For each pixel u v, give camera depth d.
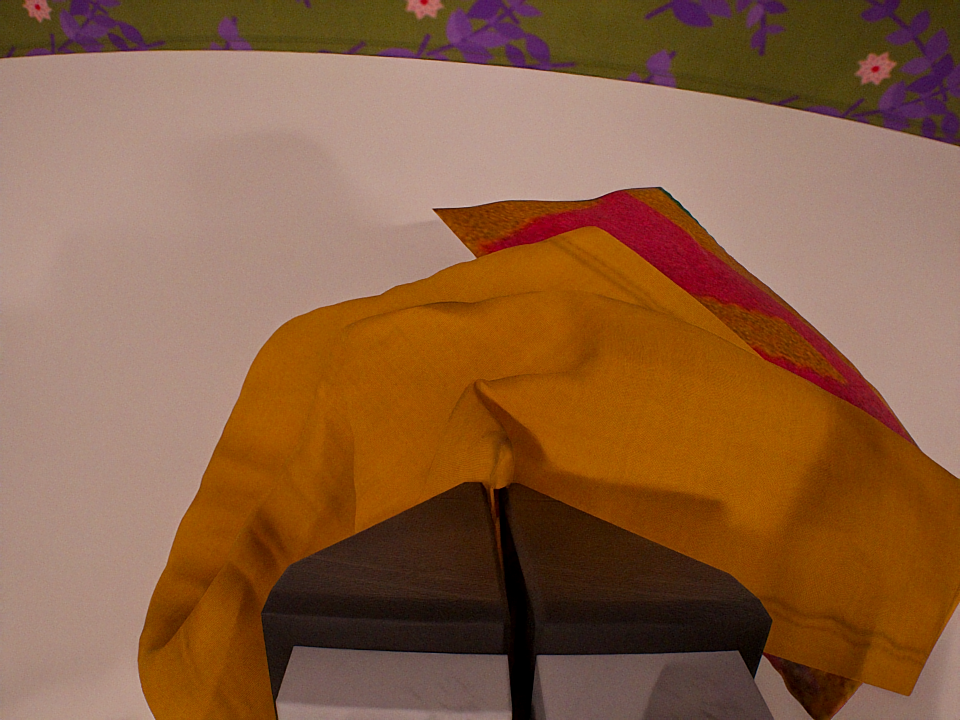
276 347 0.204
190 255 0.250
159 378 0.221
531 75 0.317
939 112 0.296
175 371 0.223
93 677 0.169
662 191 0.270
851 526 0.136
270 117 0.296
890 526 0.137
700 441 0.146
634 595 0.070
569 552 0.084
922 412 0.223
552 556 0.083
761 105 0.314
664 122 0.301
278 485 0.192
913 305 0.249
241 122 0.294
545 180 0.277
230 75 0.314
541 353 0.171
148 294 0.240
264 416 0.204
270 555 0.176
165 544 0.191
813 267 0.257
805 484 0.141
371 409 0.175
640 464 0.148
